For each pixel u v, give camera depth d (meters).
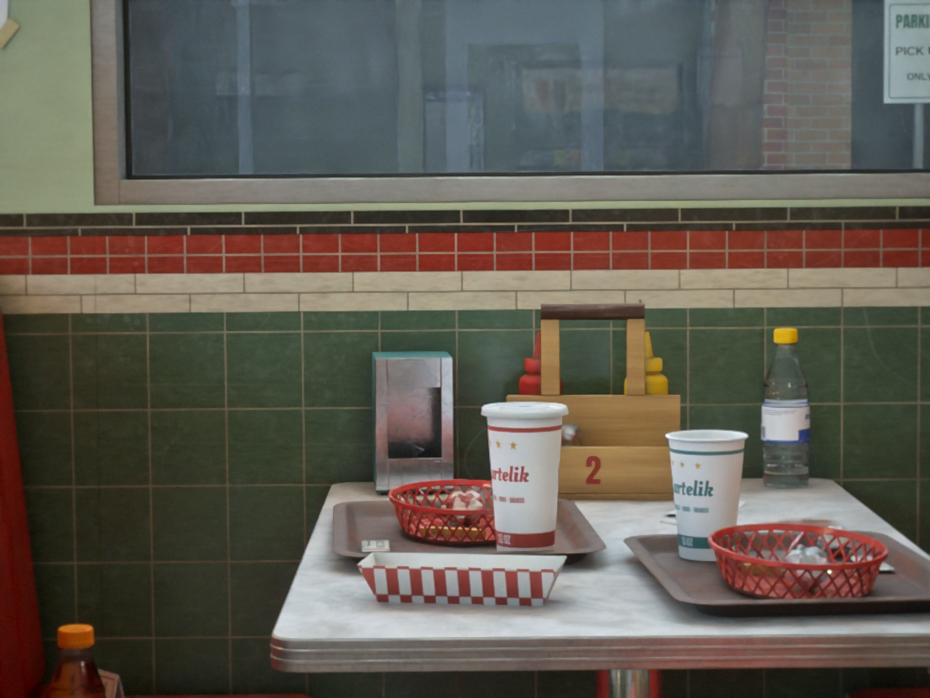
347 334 3.049
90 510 3.065
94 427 3.057
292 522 3.068
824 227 3.041
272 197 3.042
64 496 3.064
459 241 3.040
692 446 2.361
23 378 3.051
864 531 2.467
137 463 3.061
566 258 3.043
